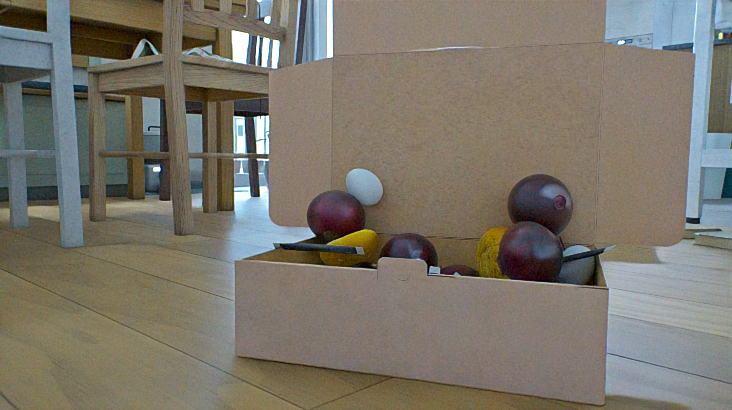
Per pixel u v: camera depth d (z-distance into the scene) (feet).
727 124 11.785
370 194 2.529
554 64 2.381
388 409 1.595
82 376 1.818
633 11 22.452
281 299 1.924
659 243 2.300
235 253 4.063
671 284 3.230
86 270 3.440
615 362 1.991
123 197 9.044
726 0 22.098
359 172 2.562
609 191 2.345
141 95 6.095
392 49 2.589
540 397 1.688
